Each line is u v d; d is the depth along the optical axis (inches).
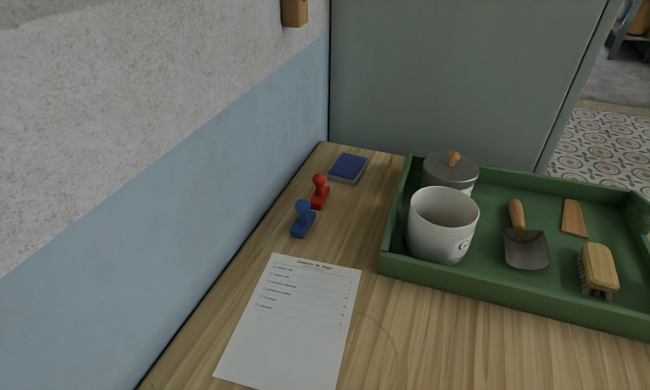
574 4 24.53
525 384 17.37
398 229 25.20
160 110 15.18
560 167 90.55
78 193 12.48
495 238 24.46
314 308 20.68
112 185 13.74
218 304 20.98
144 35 13.60
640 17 143.12
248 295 21.44
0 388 11.44
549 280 21.72
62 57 10.98
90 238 13.34
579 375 17.68
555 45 26.24
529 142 30.82
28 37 10.01
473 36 27.77
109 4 12.02
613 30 153.90
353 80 33.25
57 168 11.60
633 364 18.07
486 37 27.50
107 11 12.01
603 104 118.20
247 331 19.61
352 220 26.42
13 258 10.94
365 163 31.46
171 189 16.91
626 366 18.00
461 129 32.27
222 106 19.25
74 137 11.90
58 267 12.39
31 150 10.74
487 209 26.76
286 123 27.43
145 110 14.43
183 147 17.05
